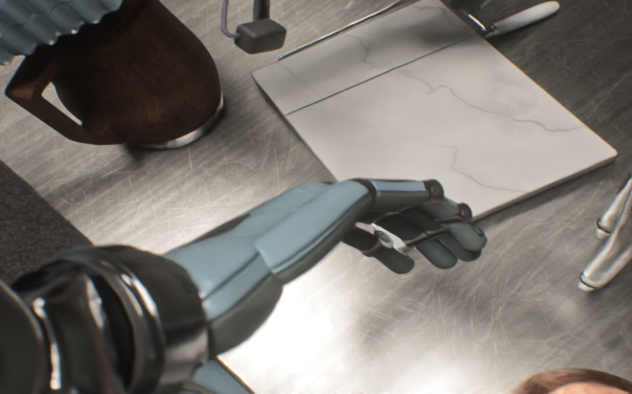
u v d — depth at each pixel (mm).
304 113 585
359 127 568
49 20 406
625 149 538
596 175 531
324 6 672
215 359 507
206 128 605
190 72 536
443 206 325
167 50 506
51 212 1615
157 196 590
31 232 1595
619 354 462
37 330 160
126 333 185
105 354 174
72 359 166
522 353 472
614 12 609
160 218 577
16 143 647
